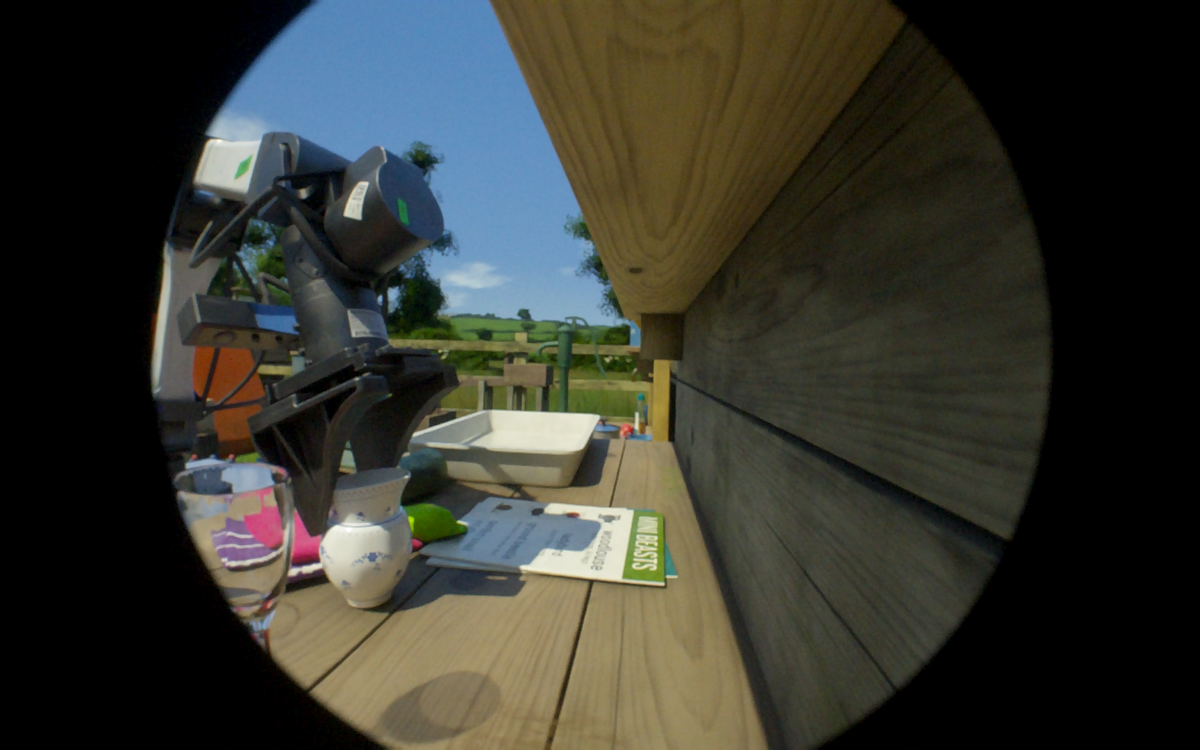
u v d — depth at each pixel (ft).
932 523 0.285
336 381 0.772
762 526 0.737
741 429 0.941
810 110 0.440
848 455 0.435
